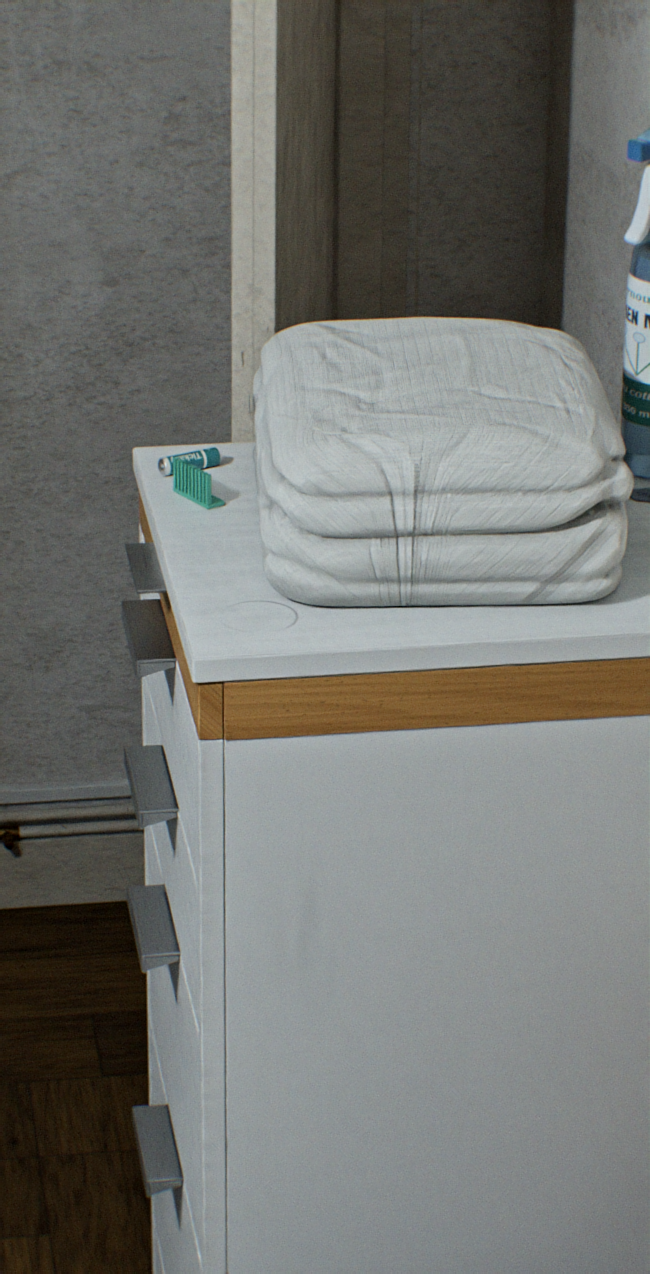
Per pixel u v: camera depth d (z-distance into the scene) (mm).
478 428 2227
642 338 2442
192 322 4067
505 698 2233
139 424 4113
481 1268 2436
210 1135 2346
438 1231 2415
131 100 3934
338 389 2307
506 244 3448
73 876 4353
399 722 2227
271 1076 2333
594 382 2340
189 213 4006
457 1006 2333
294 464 2221
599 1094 2386
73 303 4031
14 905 4357
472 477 2215
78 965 4224
